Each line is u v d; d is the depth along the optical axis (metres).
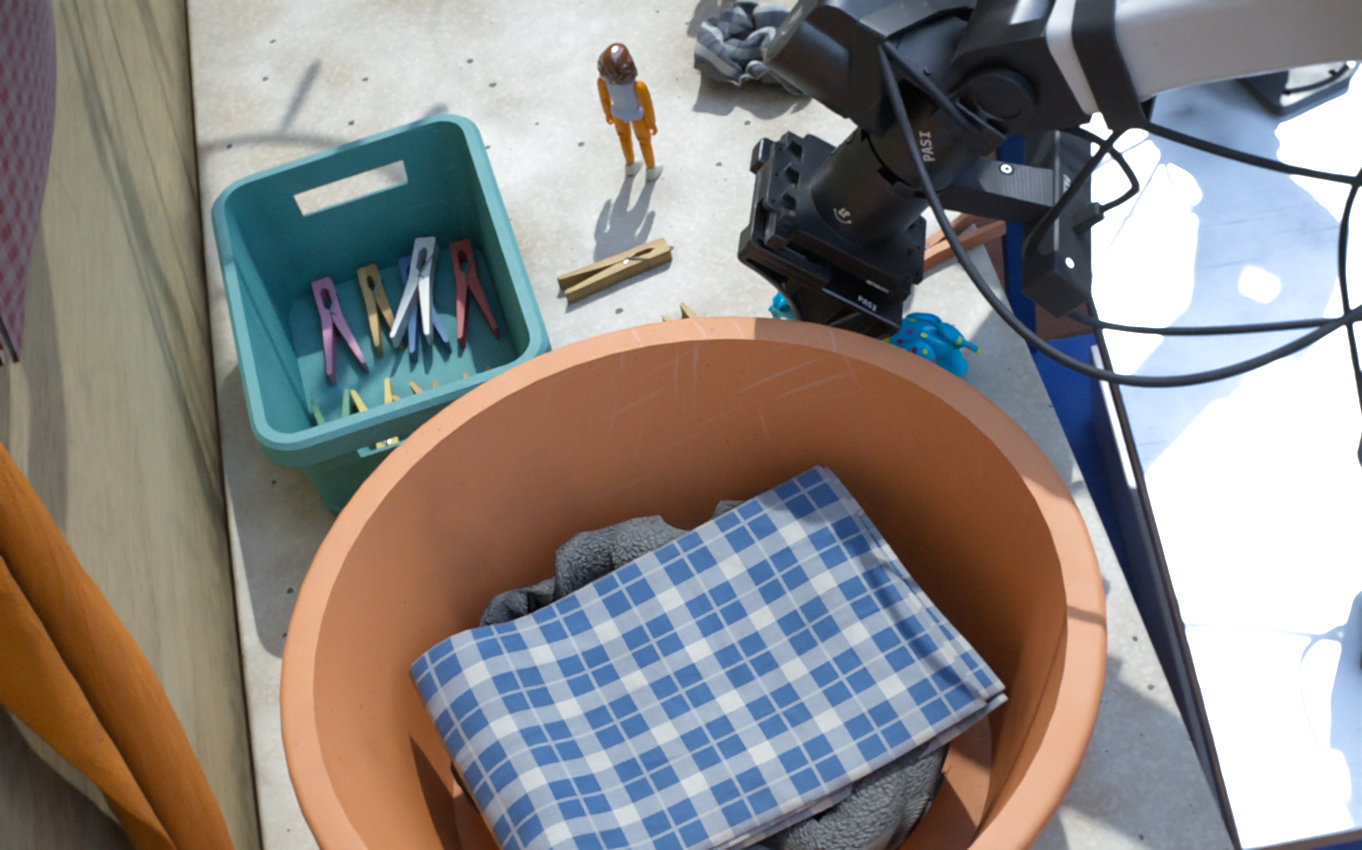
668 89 1.483
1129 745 1.120
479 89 1.513
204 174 1.504
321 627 1.083
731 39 1.489
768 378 1.168
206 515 1.299
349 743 1.071
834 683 1.079
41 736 0.780
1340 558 1.257
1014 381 1.280
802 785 1.045
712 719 1.078
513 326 1.314
